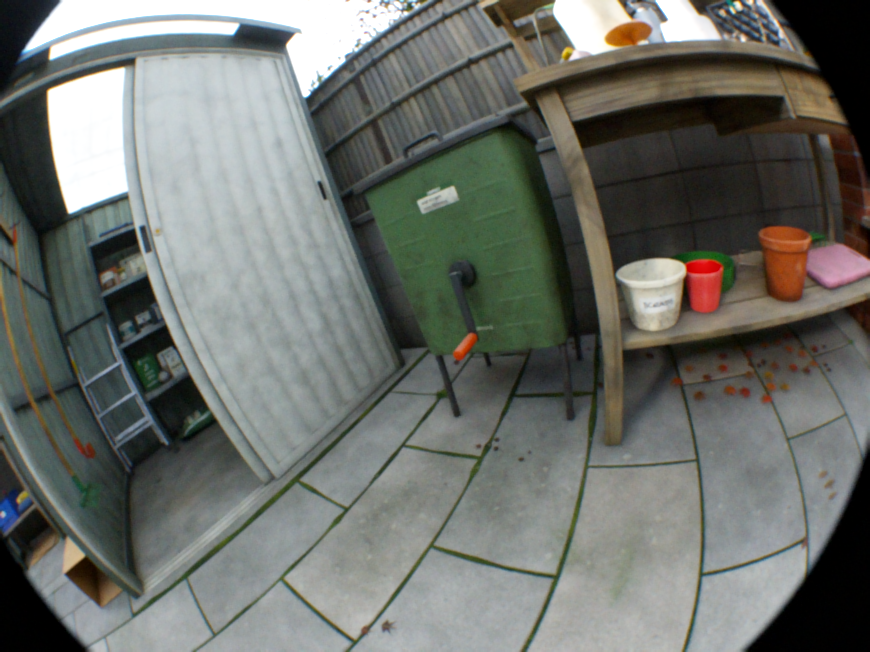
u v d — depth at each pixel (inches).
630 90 11.97
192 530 26.19
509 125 21.00
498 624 11.58
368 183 29.36
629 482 18.28
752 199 20.40
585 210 17.45
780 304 10.74
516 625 11.01
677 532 11.18
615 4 10.64
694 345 28.28
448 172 24.97
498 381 43.41
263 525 27.18
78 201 38.61
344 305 51.87
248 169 38.22
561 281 27.56
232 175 35.90
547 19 21.99
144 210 25.69
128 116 20.76
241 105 36.13
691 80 8.65
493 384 43.17
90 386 43.22
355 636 12.58
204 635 9.72
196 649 7.44
